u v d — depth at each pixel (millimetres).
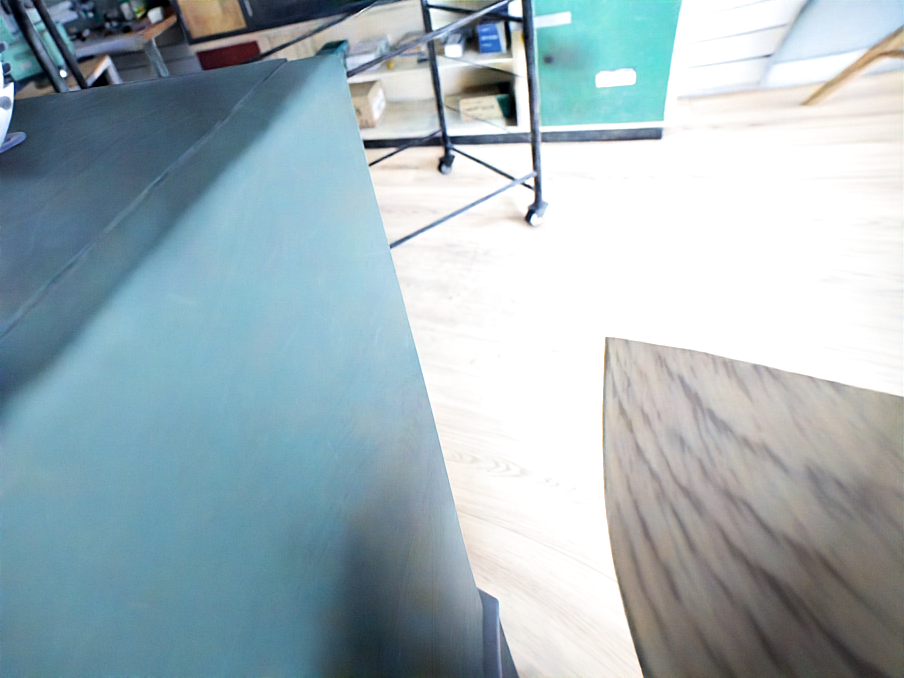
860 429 289
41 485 145
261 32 2334
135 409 175
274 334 248
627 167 1799
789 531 264
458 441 1225
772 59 1874
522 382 1291
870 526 266
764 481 275
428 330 1518
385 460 382
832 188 1505
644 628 246
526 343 1376
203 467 206
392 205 2078
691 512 269
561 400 1219
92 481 160
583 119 1899
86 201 244
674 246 1467
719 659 241
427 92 2528
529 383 1282
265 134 243
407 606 438
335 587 315
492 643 710
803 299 1271
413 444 439
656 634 245
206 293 204
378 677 376
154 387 182
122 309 170
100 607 164
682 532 264
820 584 254
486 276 1614
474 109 2179
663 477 280
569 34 1749
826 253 1354
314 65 295
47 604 148
